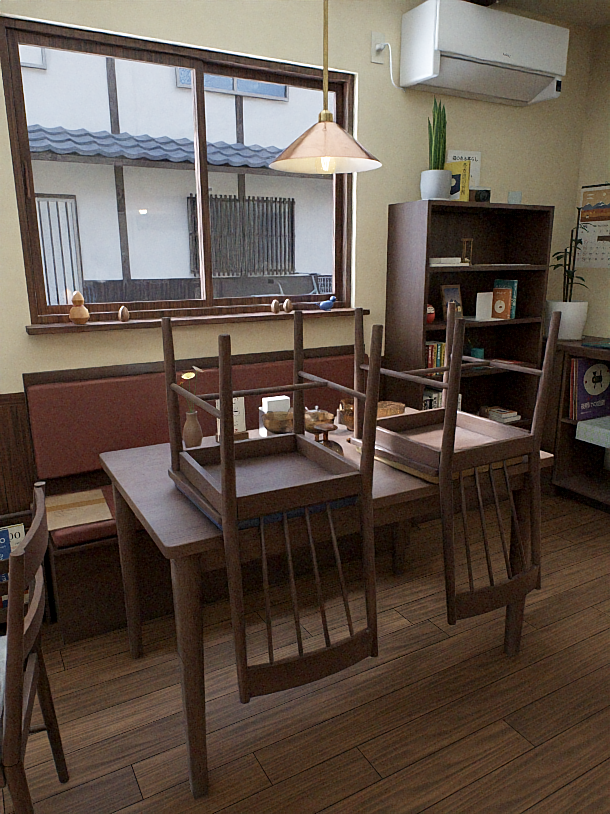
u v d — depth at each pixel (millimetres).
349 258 2794
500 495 3229
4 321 2124
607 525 2948
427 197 2708
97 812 1435
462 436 1840
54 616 2223
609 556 2644
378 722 1708
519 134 3097
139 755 1599
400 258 2769
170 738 1655
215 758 1588
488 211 2969
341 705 1773
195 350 2492
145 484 1595
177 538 1287
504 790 1488
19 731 1083
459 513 3096
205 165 2397
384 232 2822
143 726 1698
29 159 2097
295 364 1666
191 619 1345
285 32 2393
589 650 2014
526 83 2826
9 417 2196
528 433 1705
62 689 1846
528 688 1839
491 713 1739
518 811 1431
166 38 2185
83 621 2072
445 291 2863
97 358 2307
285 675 1334
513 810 1434
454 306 1919
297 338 1649
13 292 2119
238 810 1438
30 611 1156
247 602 2306
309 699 1798
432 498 1656
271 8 2346
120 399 2311
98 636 2104
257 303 2665
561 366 3137
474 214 3052
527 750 1608
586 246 3378
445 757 1587
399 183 2805
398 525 2438
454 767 1556
